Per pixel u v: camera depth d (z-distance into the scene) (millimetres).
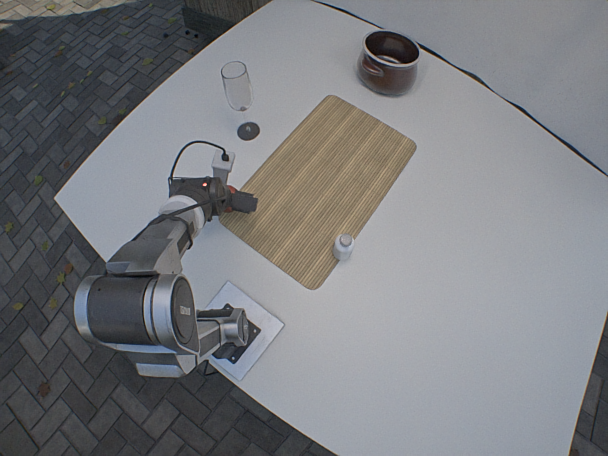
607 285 659
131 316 226
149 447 1174
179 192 404
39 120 1859
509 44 729
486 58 830
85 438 1174
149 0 2331
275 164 779
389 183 760
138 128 833
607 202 748
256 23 987
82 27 2248
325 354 630
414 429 566
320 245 707
